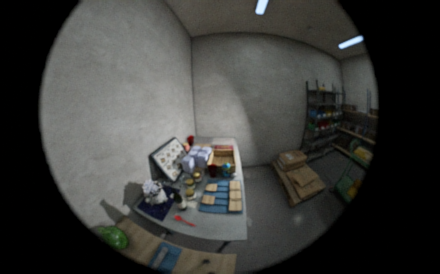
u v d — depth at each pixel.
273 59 1.446
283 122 1.575
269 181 1.246
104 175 0.231
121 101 0.454
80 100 0.168
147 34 0.575
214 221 0.313
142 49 0.574
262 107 1.630
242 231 0.208
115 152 0.365
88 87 0.211
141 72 0.616
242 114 1.720
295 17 0.596
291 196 0.651
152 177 0.634
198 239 0.380
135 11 0.331
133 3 0.260
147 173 0.592
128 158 0.455
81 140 0.157
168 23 0.835
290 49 1.305
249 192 1.129
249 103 1.669
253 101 1.649
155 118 0.809
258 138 1.718
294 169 1.162
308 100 1.341
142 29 0.498
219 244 0.298
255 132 1.715
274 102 1.569
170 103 1.077
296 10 0.442
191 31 1.454
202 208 0.420
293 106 1.487
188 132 1.576
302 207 0.398
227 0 0.689
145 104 0.686
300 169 0.997
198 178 0.688
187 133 1.532
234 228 0.242
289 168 1.179
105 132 0.322
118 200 0.230
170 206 0.412
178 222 0.288
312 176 0.646
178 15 0.952
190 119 1.695
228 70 1.655
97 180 0.170
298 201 0.497
